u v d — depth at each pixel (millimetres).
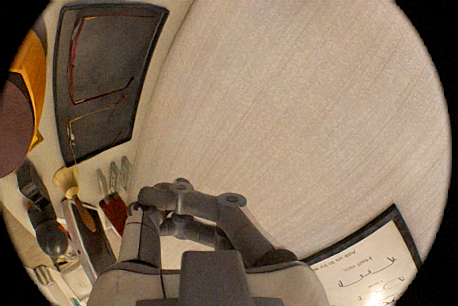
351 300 281
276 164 310
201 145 387
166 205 110
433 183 140
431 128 131
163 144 456
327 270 303
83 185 418
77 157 334
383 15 121
